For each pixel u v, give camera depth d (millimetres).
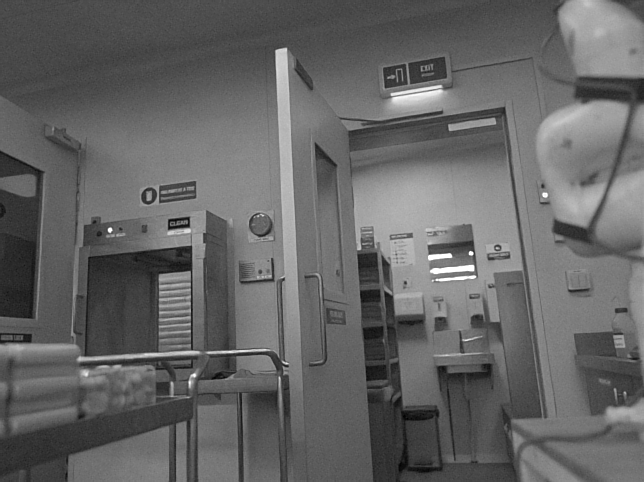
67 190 2929
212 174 2833
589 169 660
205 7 2635
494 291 4303
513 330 3518
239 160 2809
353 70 2745
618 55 595
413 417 4069
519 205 2410
